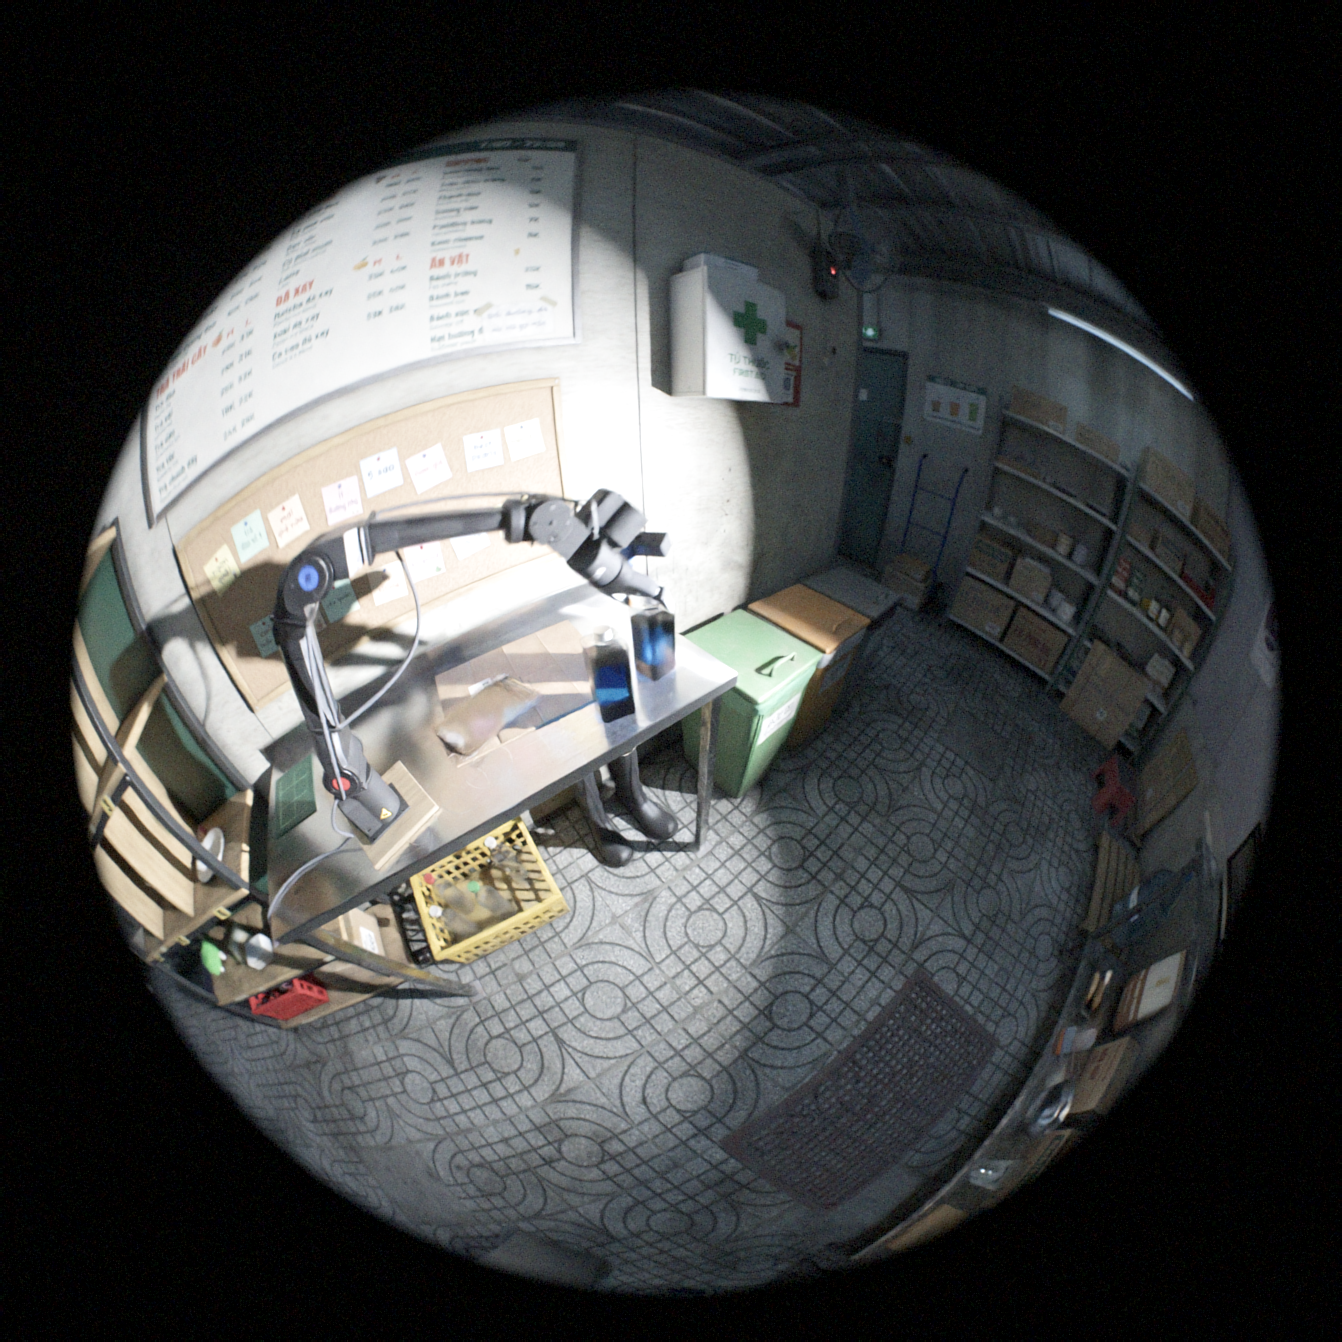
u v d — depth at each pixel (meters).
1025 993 0.622
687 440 0.877
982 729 1.610
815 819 1.328
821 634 1.207
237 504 0.265
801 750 1.580
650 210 0.344
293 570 0.215
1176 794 0.584
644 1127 0.541
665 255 0.470
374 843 0.423
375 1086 0.427
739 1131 0.520
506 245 0.288
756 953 0.974
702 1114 0.577
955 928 0.918
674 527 1.025
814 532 1.500
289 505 0.359
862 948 0.942
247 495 0.274
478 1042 0.697
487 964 0.910
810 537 1.500
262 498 0.306
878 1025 0.725
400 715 0.644
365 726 0.619
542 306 0.441
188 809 0.299
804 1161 0.395
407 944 0.902
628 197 0.292
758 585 1.438
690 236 0.445
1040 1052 0.387
